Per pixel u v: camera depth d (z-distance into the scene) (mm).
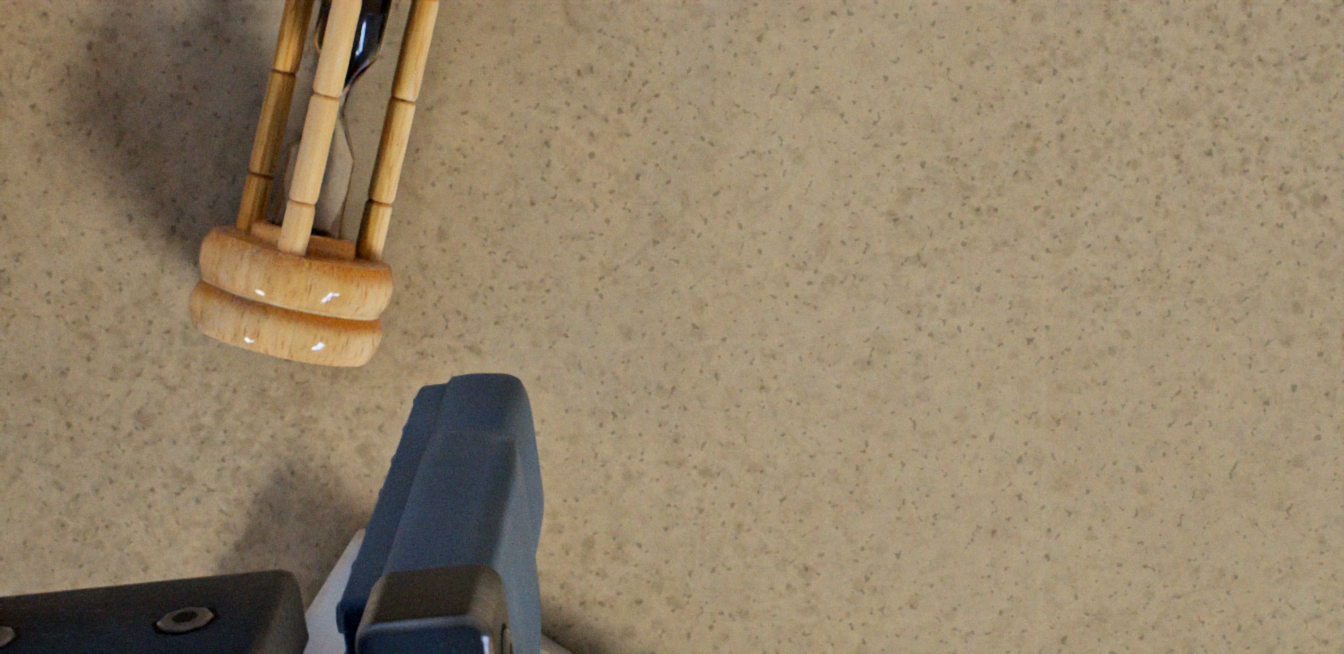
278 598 169
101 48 416
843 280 421
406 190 419
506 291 422
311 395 424
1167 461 425
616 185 419
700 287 421
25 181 420
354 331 395
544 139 418
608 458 425
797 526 427
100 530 428
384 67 417
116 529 428
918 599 429
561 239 420
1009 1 414
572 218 420
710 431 425
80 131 418
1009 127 417
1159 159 418
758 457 425
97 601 172
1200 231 420
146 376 424
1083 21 415
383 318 422
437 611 178
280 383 424
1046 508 426
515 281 421
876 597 429
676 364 423
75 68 417
